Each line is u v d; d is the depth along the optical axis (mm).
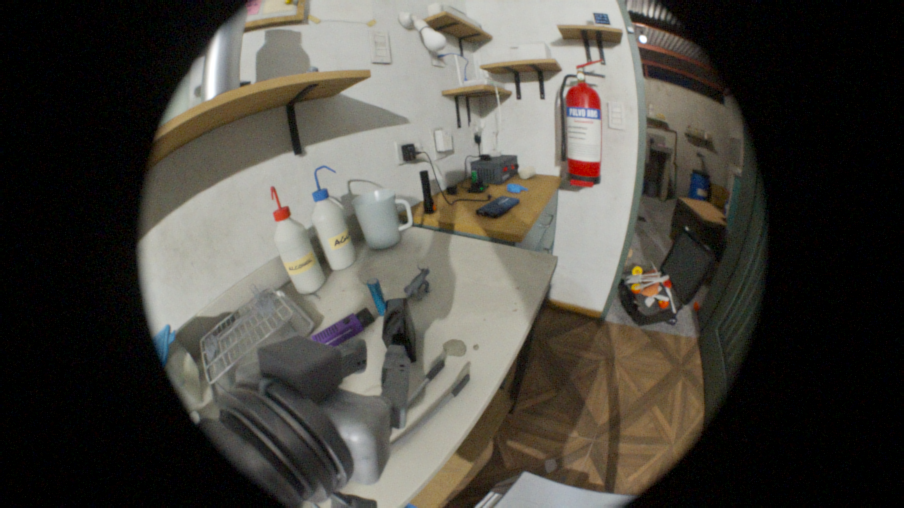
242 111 246
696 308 926
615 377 826
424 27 517
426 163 810
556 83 783
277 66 304
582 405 759
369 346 299
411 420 201
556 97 817
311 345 96
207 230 277
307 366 74
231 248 333
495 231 569
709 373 491
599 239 1003
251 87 193
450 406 215
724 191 1760
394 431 188
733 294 495
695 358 672
